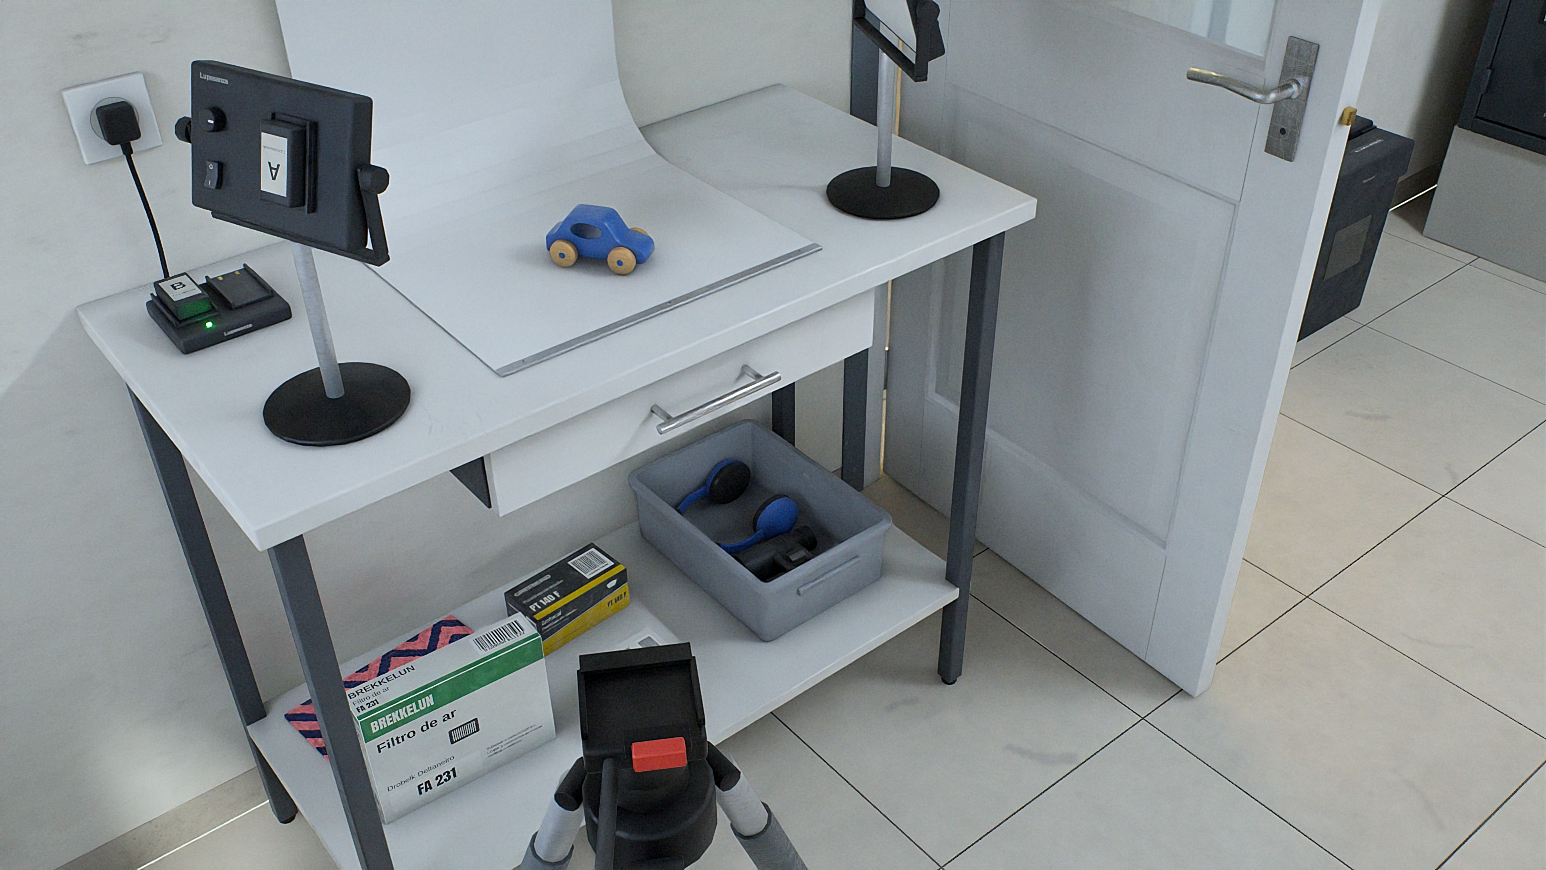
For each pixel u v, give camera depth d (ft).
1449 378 9.873
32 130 4.811
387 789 5.790
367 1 5.293
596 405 4.742
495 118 5.864
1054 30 6.459
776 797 6.904
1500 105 10.672
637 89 6.361
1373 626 7.838
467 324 5.014
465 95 5.742
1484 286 10.923
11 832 6.058
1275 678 7.521
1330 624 7.856
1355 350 10.188
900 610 6.929
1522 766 7.006
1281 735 7.192
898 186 5.792
